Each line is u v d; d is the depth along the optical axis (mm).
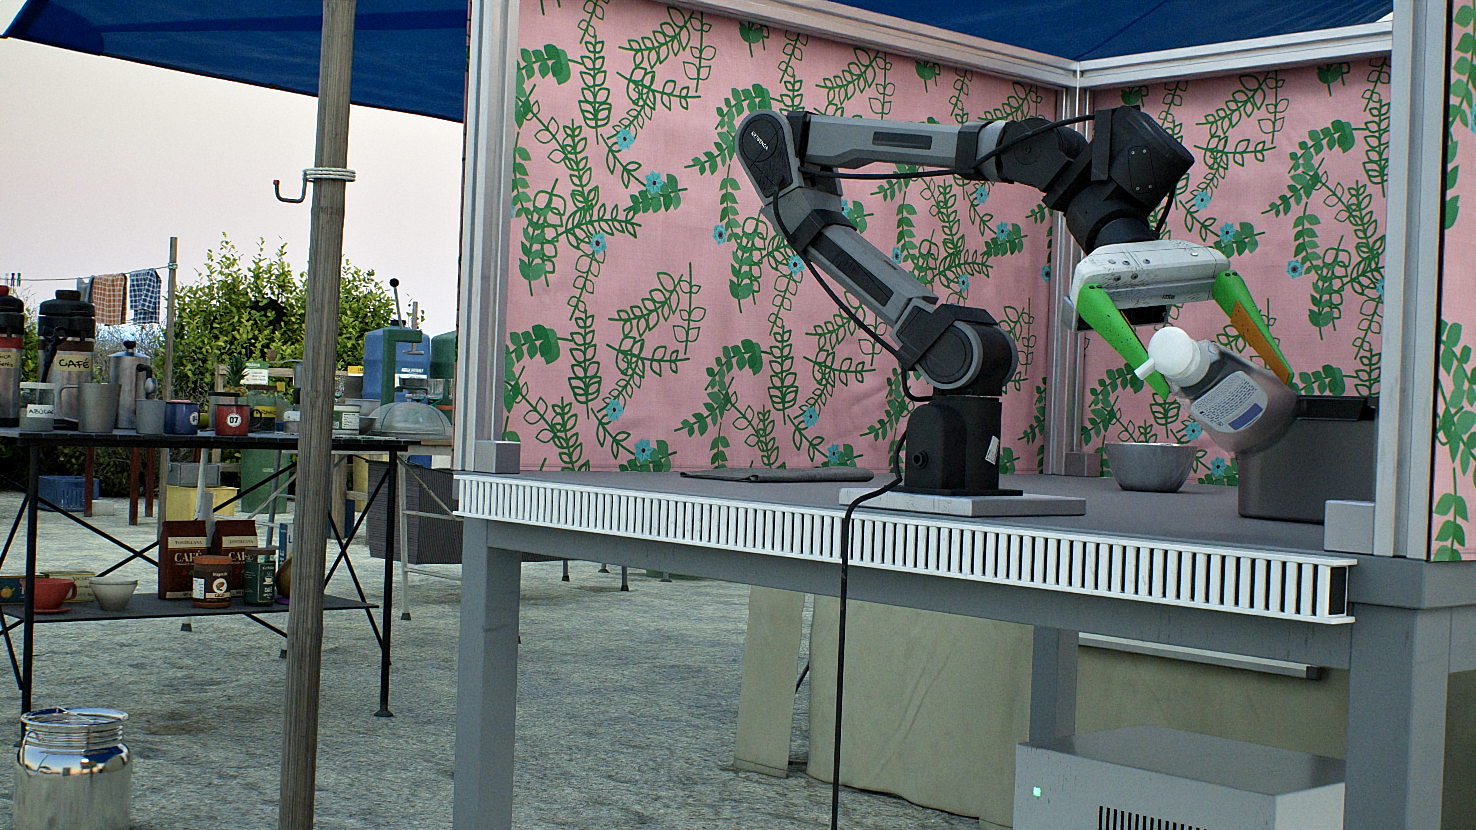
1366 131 2515
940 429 1651
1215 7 6485
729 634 7235
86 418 4546
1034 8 6079
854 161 1765
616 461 2323
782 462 2512
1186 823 2046
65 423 4857
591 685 5809
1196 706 3638
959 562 1547
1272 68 2606
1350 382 2522
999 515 1617
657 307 2355
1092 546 1443
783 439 2512
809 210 1767
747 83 2448
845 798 4269
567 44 2251
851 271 1745
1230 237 2670
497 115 2147
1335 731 3418
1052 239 2855
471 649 2136
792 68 2500
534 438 2240
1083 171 1623
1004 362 1699
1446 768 3244
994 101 2772
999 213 2784
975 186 2749
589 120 2277
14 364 4771
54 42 5586
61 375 4854
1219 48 2641
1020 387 2824
